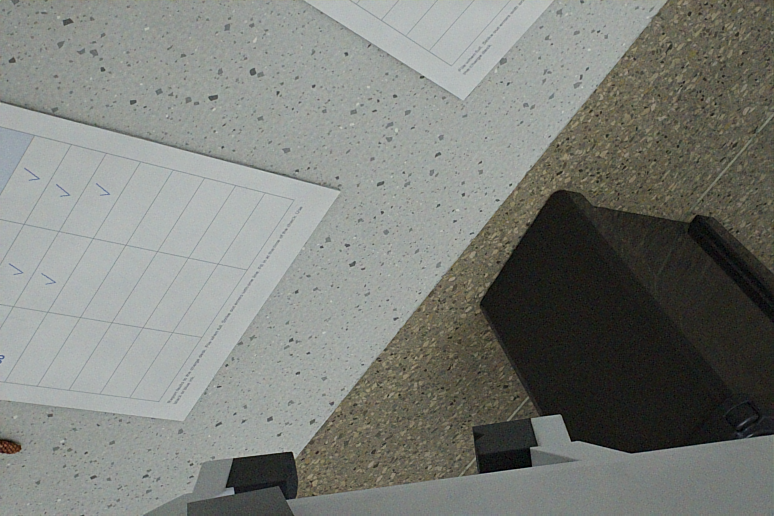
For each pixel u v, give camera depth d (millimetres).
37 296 695
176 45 642
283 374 812
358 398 2132
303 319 791
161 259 715
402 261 797
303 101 695
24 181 650
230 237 727
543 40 740
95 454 785
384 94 715
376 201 759
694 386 1796
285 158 712
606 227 2002
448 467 2346
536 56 744
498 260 2077
